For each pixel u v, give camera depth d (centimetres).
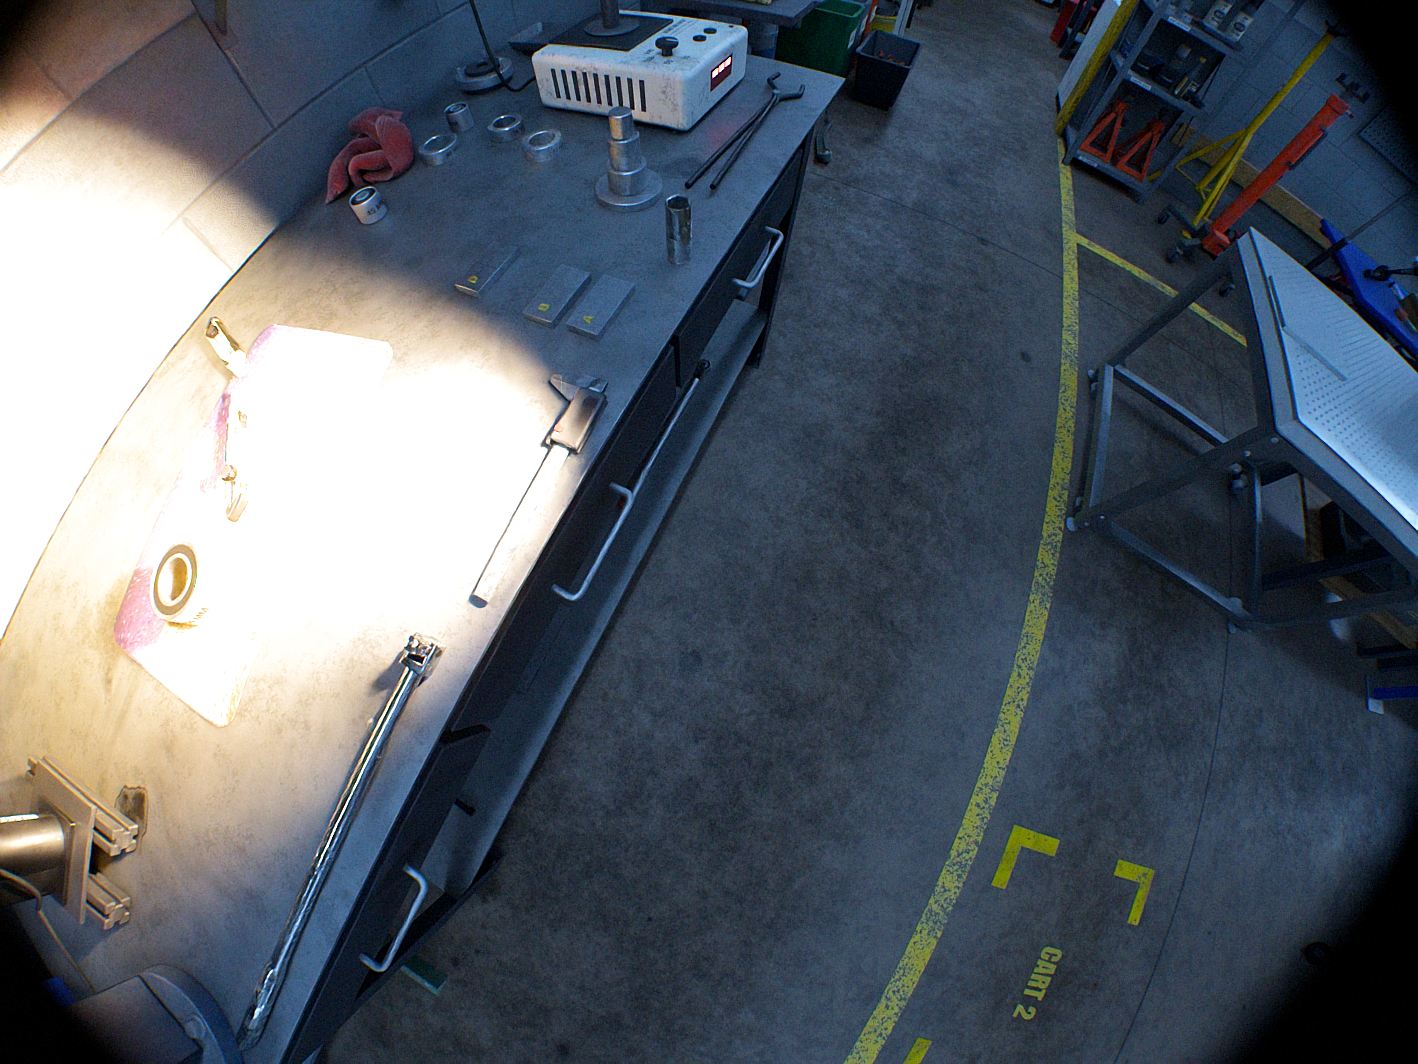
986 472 137.5
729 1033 83.2
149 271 44.3
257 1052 21.5
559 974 89.6
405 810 37.6
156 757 31.4
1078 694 111.5
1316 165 133.2
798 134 61.8
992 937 88.6
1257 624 101.1
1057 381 150.3
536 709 95.8
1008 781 104.4
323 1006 30.4
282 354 48.5
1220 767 97.8
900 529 131.5
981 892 93.8
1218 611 116.7
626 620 123.9
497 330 48.3
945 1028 79.6
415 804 38.0
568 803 106.7
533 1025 83.7
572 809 106.2
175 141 39.5
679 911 96.4
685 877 99.7
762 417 145.3
